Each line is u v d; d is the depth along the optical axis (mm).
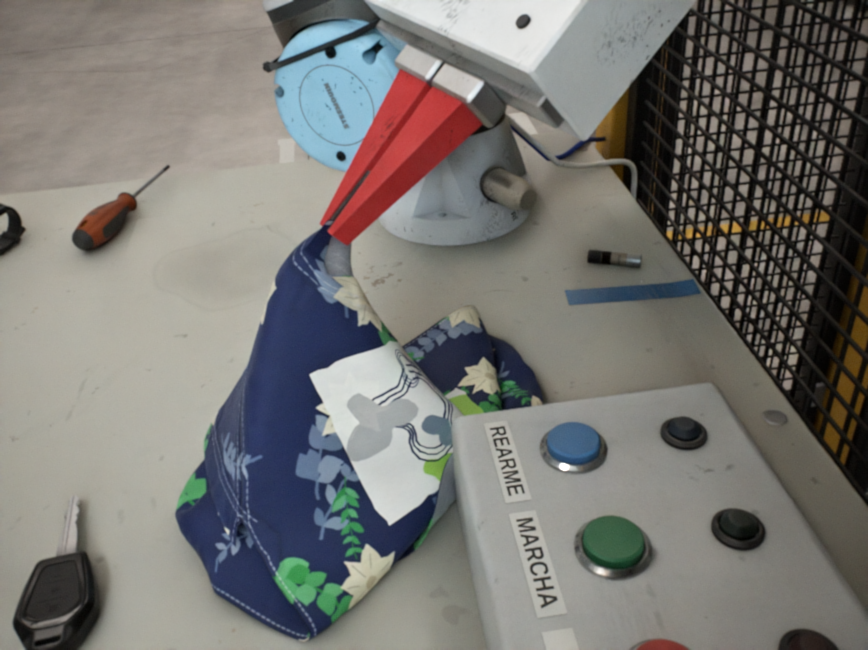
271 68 488
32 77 3808
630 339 536
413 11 361
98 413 510
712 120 2871
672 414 383
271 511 385
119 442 487
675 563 315
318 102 490
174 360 550
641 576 311
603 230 656
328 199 734
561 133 821
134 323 590
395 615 377
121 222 699
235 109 3279
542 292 588
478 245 649
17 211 756
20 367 555
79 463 474
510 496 348
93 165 2907
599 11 309
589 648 288
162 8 4730
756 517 327
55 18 4703
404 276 618
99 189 784
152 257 668
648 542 320
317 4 467
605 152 830
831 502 414
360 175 367
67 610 377
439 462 412
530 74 307
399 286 607
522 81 322
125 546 421
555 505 343
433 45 369
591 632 293
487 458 368
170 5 4777
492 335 550
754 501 337
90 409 514
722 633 290
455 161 626
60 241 702
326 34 465
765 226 918
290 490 386
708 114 642
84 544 424
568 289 589
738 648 284
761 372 500
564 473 357
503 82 334
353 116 487
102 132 3167
